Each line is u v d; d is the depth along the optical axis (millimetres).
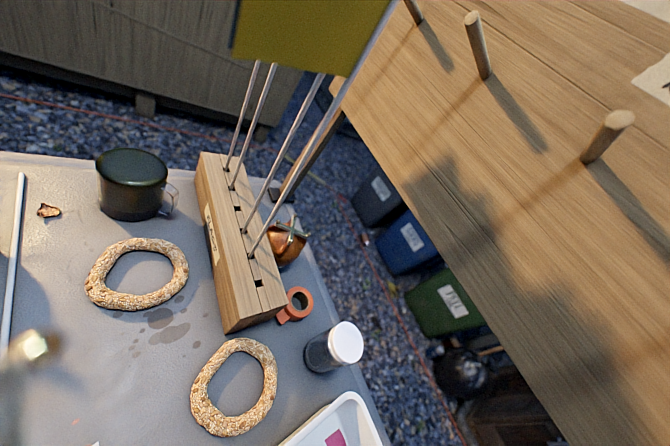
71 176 378
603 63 198
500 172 253
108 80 1196
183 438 280
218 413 299
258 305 342
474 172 271
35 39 987
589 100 204
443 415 1391
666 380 177
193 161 1455
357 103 403
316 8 122
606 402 199
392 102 352
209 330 360
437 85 302
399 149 344
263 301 350
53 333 51
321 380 410
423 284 1693
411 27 327
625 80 190
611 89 195
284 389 370
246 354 369
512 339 247
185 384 309
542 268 229
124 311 318
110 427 255
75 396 254
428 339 1711
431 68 307
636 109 186
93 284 304
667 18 175
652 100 180
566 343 217
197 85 1387
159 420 278
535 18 230
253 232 413
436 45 302
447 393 1441
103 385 270
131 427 263
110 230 364
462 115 280
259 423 328
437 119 302
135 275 348
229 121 1734
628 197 189
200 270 404
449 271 1540
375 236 2114
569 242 215
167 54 1210
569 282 215
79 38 1036
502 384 1549
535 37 230
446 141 294
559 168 219
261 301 348
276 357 391
